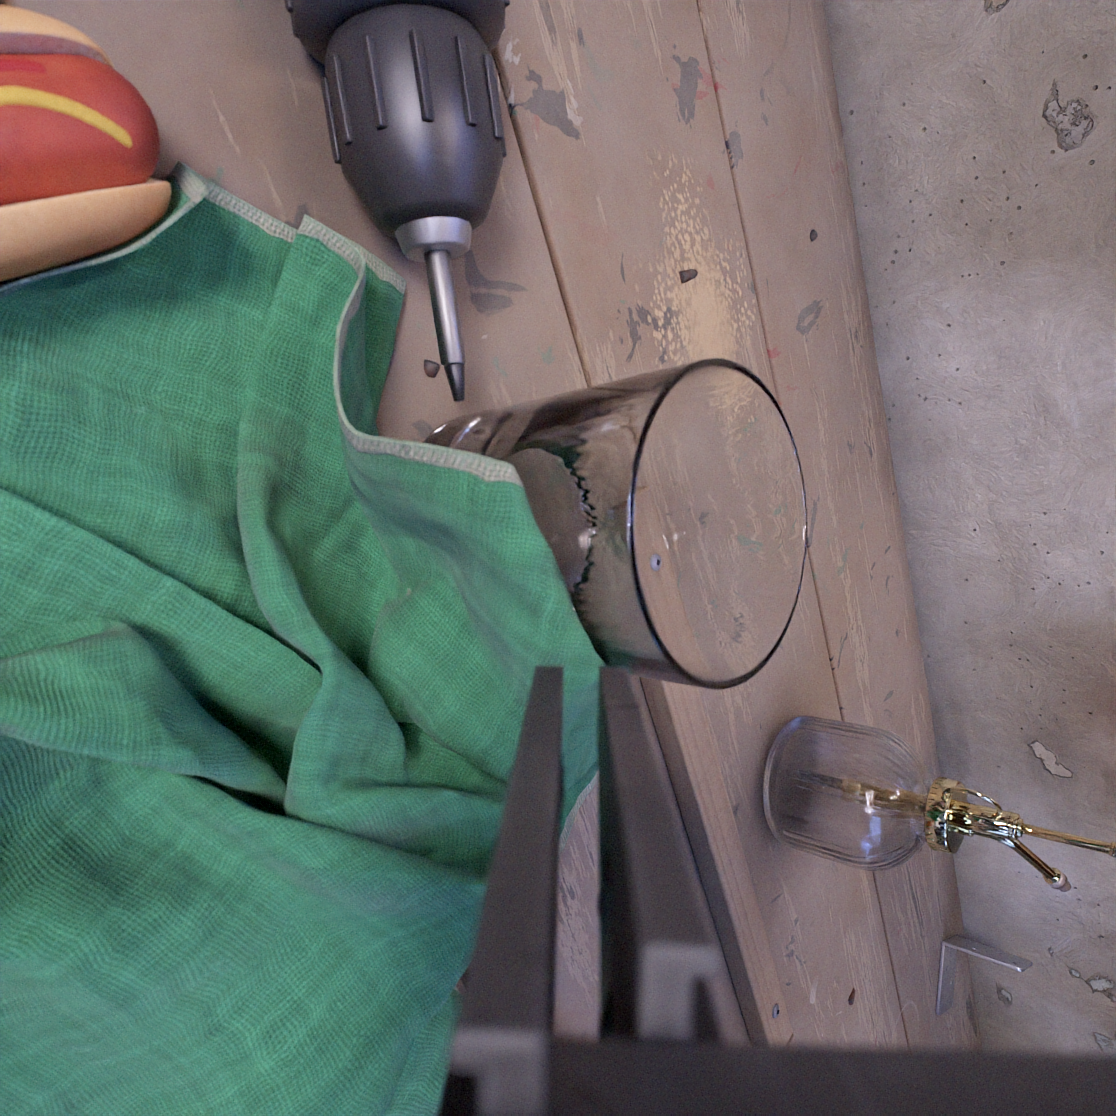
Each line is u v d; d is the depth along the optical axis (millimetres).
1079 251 411
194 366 177
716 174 346
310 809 165
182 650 167
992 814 328
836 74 448
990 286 445
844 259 453
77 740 133
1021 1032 696
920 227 455
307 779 163
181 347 175
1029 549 498
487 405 247
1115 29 364
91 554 151
